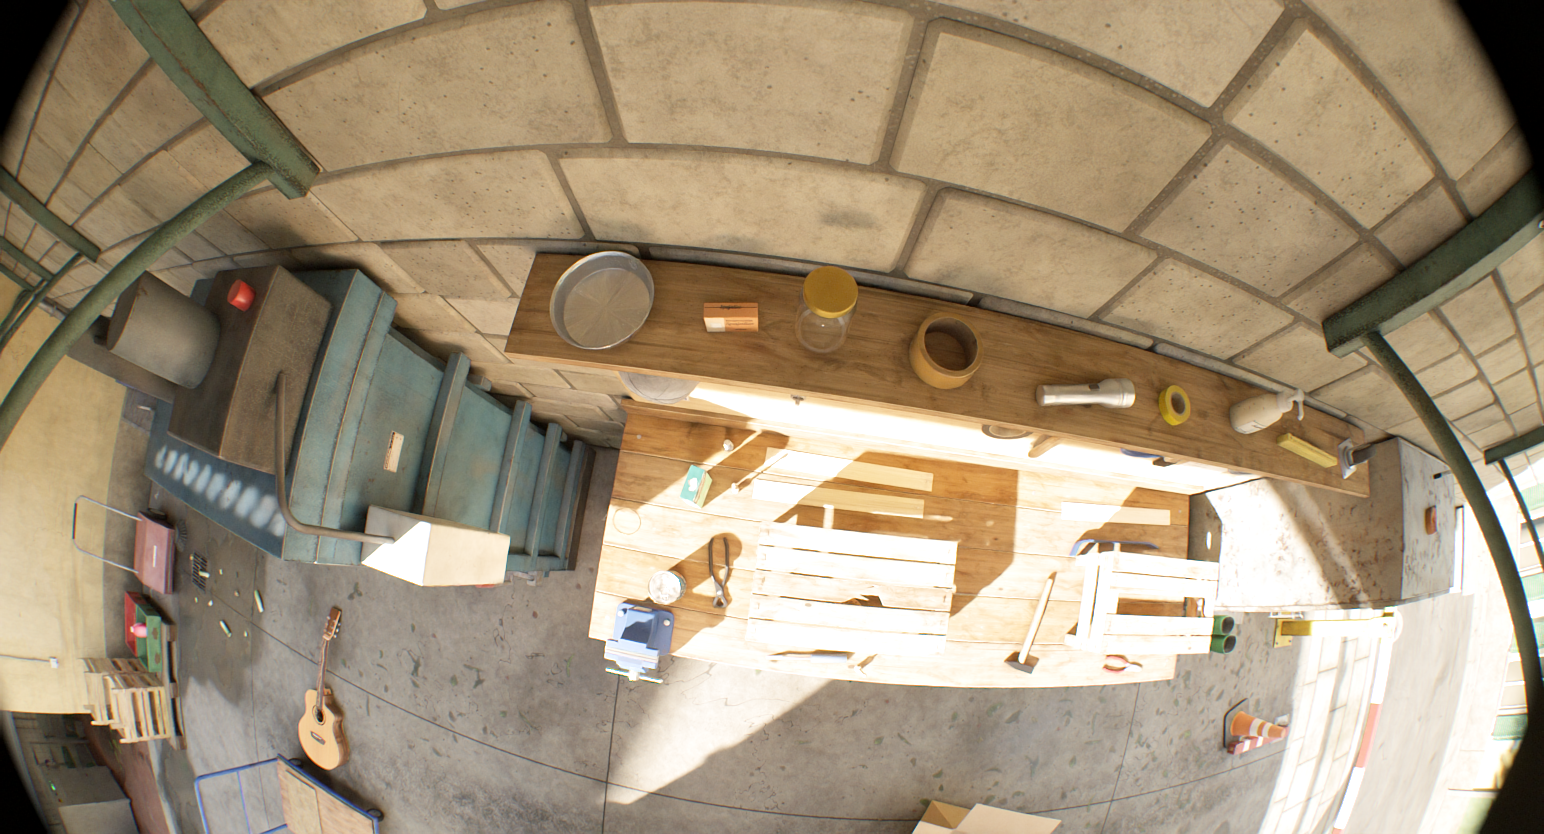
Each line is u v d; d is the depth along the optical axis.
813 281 0.610
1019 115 0.381
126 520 2.011
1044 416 0.694
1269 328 0.547
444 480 1.286
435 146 0.504
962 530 1.507
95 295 0.188
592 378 1.410
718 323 0.695
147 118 0.262
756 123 0.465
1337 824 0.948
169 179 0.427
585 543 2.360
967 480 1.542
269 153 0.404
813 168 0.527
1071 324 0.719
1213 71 0.246
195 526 2.310
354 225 0.678
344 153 0.492
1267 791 1.860
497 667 2.211
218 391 0.543
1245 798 1.877
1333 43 0.136
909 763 2.114
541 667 2.218
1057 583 1.463
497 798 2.038
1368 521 0.718
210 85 0.253
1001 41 0.313
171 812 1.555
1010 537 1.500
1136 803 1.975
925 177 0.512
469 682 2.186
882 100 0.409
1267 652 2.136
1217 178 0.355
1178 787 1.972
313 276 0.789
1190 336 0.652
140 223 0.522
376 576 2.296
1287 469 0.672
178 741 1.754
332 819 1.735
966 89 0.371
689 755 2.131
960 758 2.112
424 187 0.589
